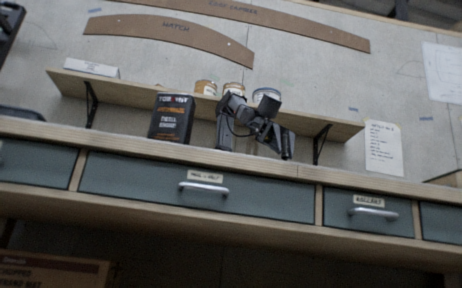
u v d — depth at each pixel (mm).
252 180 749
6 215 1116
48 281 927
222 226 785
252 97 1548
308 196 756
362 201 773
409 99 1839
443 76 1939
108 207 708
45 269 937
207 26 1796
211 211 714
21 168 677
